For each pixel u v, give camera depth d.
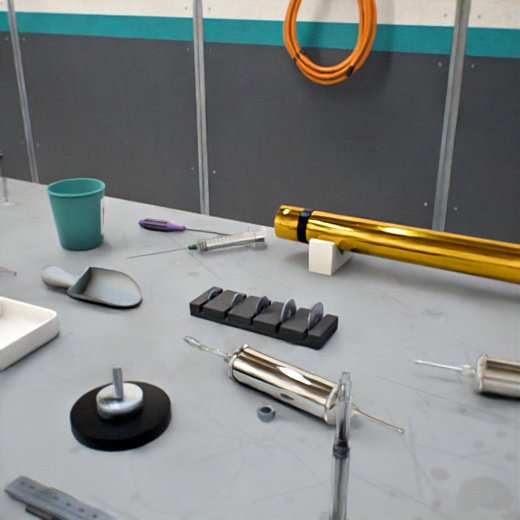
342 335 0.665
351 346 0.645
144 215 1.000
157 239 0.908
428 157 2.156
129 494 0.459
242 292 0.755
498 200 2.098
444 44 2.009
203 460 0.492
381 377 0.595
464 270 0.734
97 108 2.743
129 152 2.745
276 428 0.527
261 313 0.673
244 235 0.873
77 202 0.833
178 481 0.471
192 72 2.465
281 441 0.512
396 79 2.115
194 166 2.613
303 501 0.453
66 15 2.648
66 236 0.857
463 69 2.009
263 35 2.278
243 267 0.821
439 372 0.603
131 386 0.538
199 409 0.550
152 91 2.581
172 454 0.498
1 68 2.922
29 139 2.998
